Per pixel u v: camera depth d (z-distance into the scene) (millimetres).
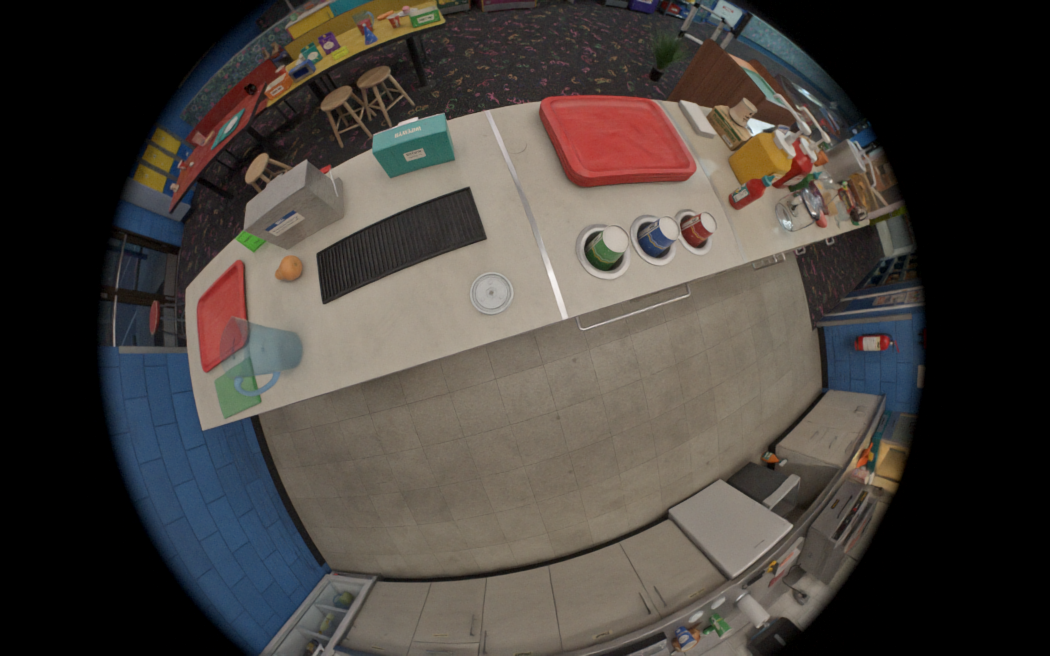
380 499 1492
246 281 544
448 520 1490
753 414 1524
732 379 1535
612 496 1501
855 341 991
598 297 545
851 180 517
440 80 1630
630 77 1648
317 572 1280
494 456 1512
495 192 553
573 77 1637
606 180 521
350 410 1517
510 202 553
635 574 1041
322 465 1497
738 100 678
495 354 1537
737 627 499
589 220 552
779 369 1539
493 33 1674
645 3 1517
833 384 1362
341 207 540
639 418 1524
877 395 744
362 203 552
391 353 538
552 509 1497
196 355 532
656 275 548
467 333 541
